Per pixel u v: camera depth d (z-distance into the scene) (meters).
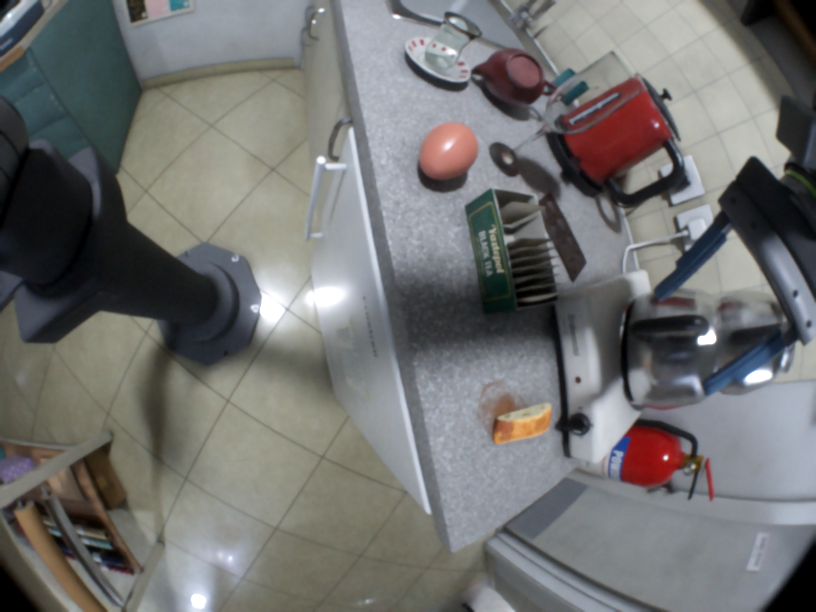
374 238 0.301
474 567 1.134
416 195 0.286
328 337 0.847
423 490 0.295
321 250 0.697
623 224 0.490
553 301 0.275
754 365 0.068
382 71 0.302
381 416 0.403
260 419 0.936
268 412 0.954
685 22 0.160
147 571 0.370
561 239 0.365
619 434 0.278
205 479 0.787
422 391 0.255
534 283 0.272
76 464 0.377
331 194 0.488
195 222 0.946
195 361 0.876
